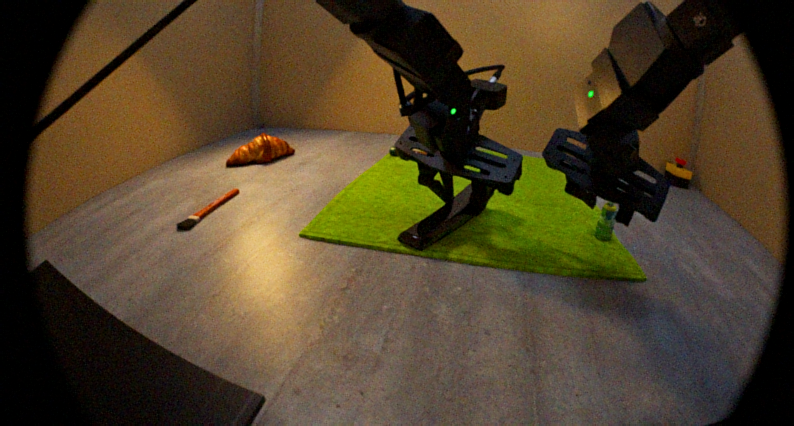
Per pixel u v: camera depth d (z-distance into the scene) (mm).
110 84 474
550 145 369
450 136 336
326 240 412
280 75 1005
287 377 222
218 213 463
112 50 447
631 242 447
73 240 335
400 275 357
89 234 360
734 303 285
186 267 331
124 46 477
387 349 260
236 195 529
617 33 201
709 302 296
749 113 493
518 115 917
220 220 443
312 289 324
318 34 934
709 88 681
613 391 208
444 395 219
